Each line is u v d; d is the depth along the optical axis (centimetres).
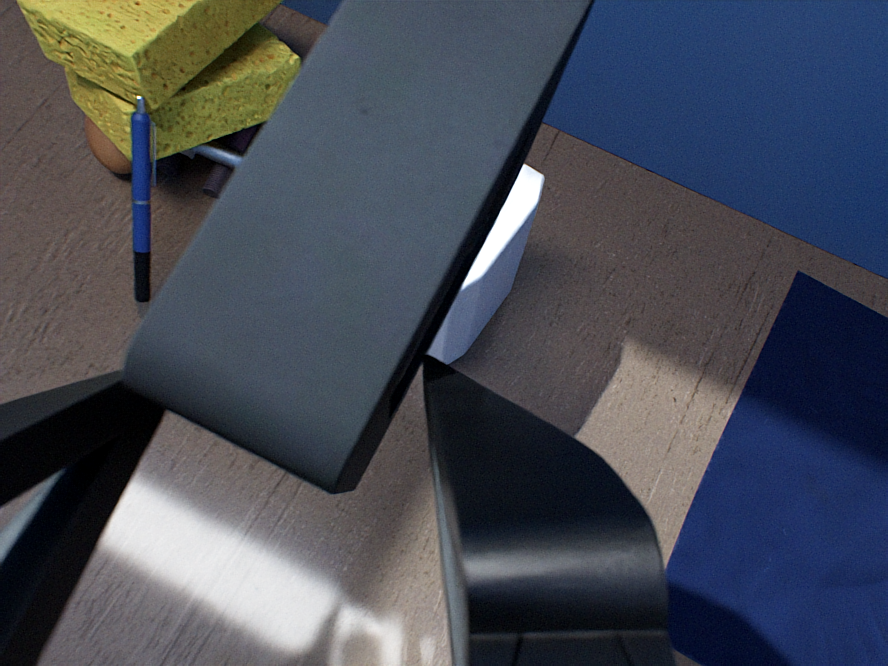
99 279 46.8
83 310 45.8
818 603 41.8
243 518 41.4
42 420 10.8
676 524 43.2
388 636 39.5
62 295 46.1
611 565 6.9
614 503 7.5
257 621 39.3
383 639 39.4
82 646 38.1
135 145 39.9
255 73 45.6
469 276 37.0
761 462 45.1
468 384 12.1
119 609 39.0
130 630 38.6
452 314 38.7
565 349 47.3
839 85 41.0
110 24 37.9
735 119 46.3
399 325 12.0
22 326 45.1
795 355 48.3
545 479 8.2
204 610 39.3
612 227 51.5
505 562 6.9
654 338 48.1
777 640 40.8
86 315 45.7
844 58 39.6
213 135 46.3
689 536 42.9
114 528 40.7
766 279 50.7
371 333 11.9
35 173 49.6
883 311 50.4
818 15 38.3
